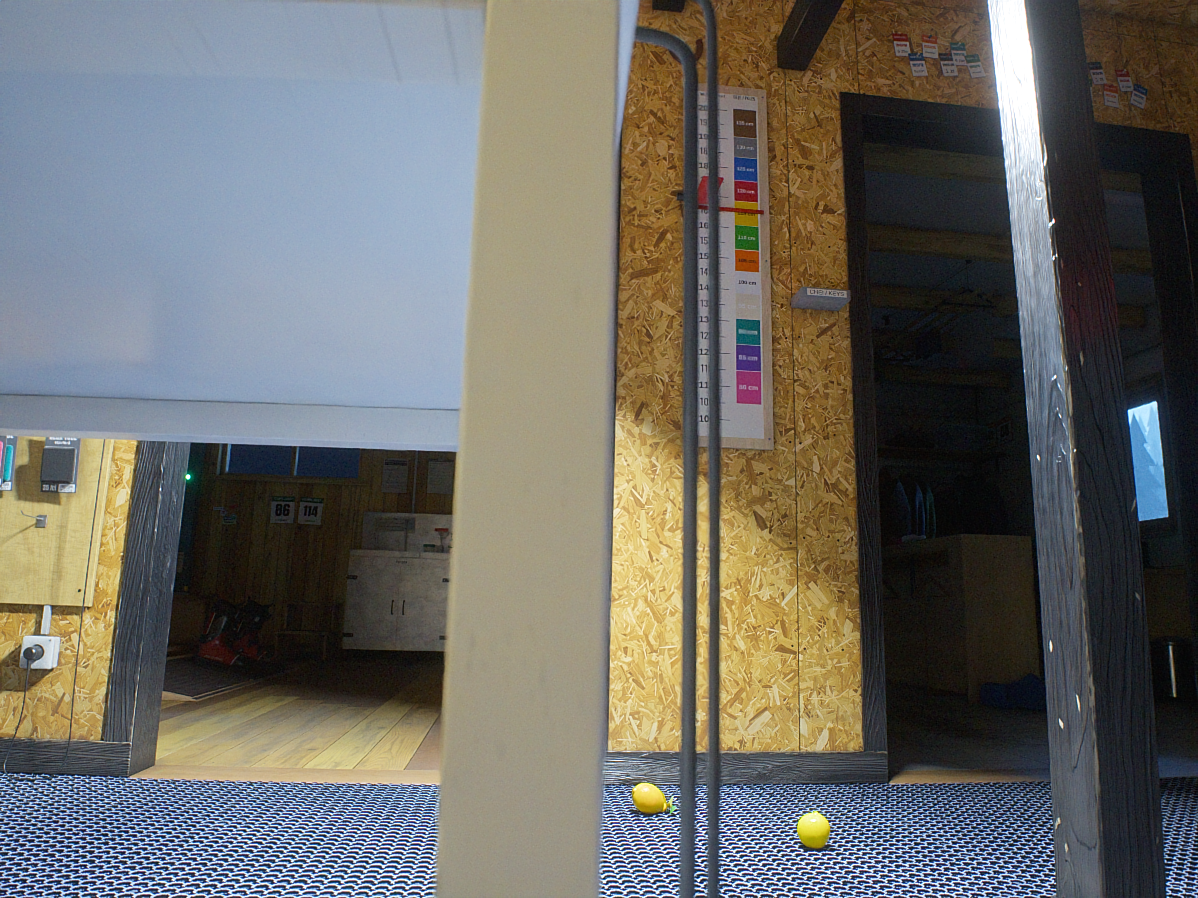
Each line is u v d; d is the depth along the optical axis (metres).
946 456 7.155
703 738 2.151
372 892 1.254
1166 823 1.752
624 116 2.469
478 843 0.208
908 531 6.521
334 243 0.527
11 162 0.430
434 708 3.533
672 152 2.464
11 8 0.254
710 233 0.311
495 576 0.221
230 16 0.259
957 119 2.595
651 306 2.363
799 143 2.520
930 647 4.586
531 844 0.209
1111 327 1.153
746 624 2.221
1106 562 1.084
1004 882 1.366
